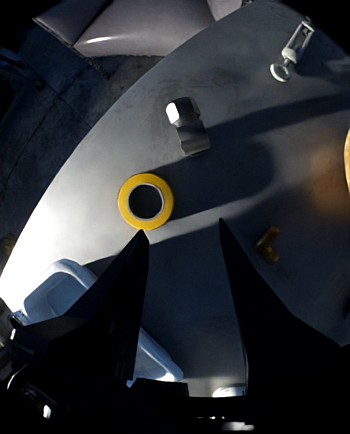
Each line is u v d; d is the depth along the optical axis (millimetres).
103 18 536
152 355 241
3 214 1296
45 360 61
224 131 231
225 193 243
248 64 210
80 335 63
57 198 274
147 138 244
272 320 51
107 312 79
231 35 203
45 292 303
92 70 1030
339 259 234
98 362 68
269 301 58
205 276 264
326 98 200
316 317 253
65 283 295
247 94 218
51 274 240
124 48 645
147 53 680
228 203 245
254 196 239
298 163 224
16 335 54
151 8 493
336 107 199
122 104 241
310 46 184
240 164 235
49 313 303
